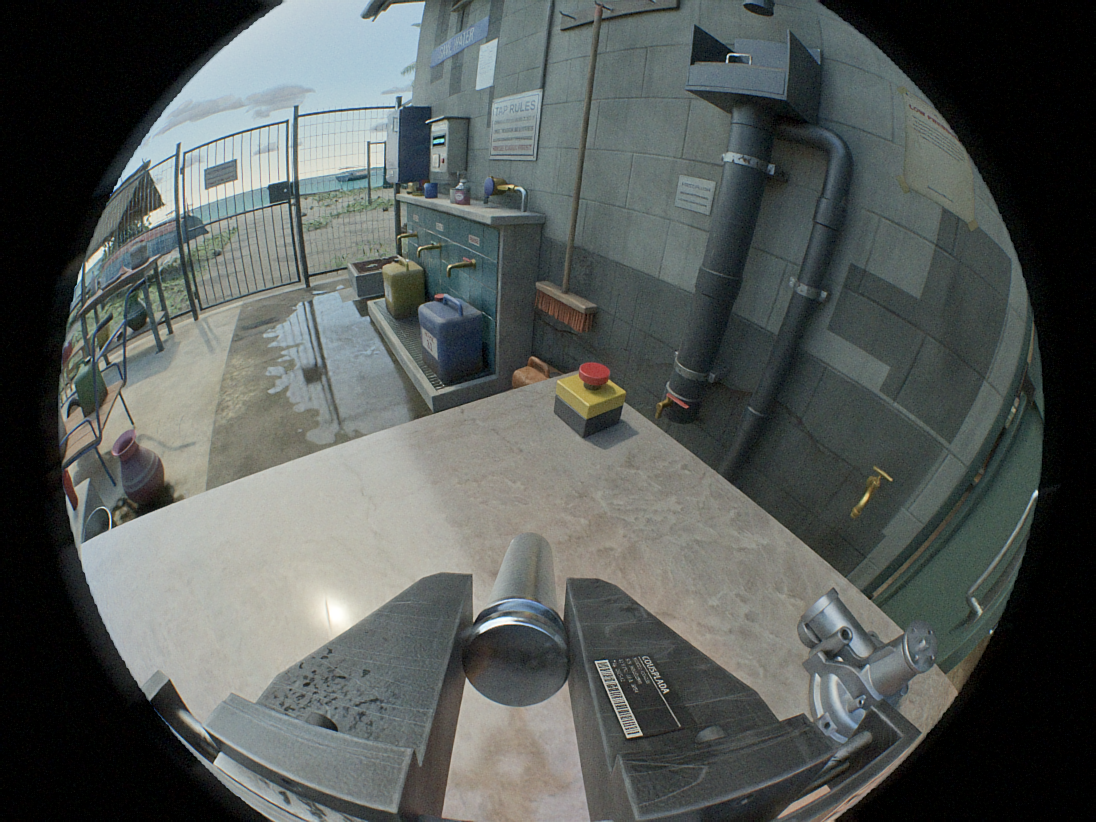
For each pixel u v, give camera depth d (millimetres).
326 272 3245
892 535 705
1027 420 262
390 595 293
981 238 325
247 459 1362
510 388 1988
